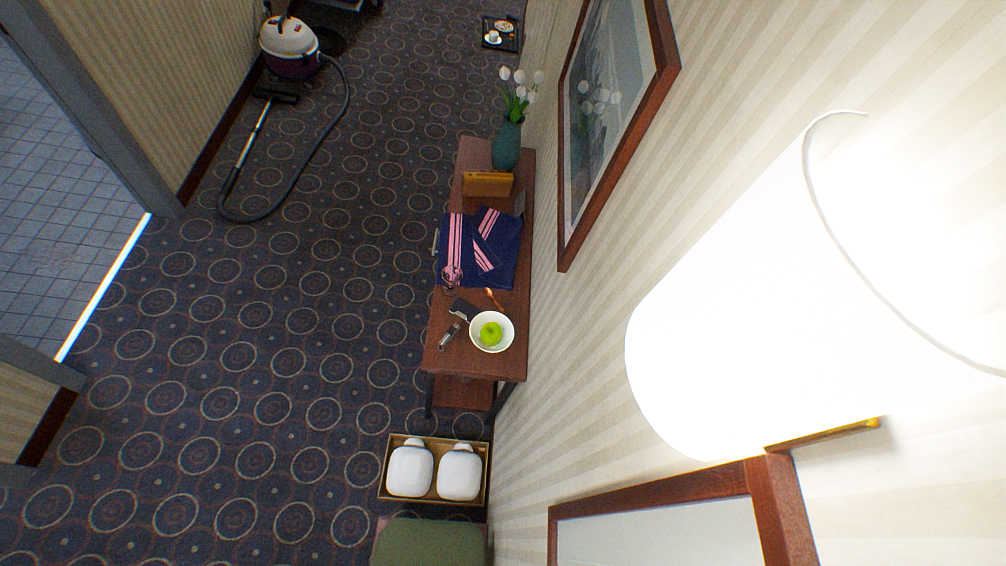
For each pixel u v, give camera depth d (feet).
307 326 7.170
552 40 6.505
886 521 0.887
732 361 1.051
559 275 3.945
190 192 7.877
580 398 2.879
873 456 0.932
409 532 4.797
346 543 5.831
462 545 4.831
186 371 6.480
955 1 0.901
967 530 0.755
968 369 0.699
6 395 5.074
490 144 6.341
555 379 3.565
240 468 6.013
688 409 1.258
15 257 6.798
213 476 5.906
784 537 1.029
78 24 5.291
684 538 1.481
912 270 0.908
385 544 4.696
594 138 3.313
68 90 5.465
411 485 5.875
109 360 6.350
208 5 7.650
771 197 0.943
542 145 5.999
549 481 3.310
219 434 6.163
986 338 0.767
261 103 9.352
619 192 2.713
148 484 5.723
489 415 6.447
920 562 0.817
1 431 5.077
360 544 5.856
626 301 2.359
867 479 0.937
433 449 6.610
